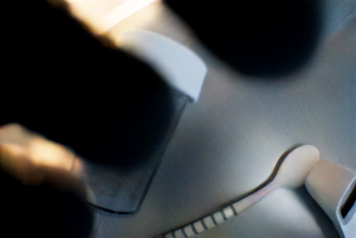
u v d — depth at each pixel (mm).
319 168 122
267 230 134
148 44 95
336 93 146
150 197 144
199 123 150
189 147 148
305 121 145
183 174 145
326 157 139
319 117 144
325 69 150
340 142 139
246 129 147
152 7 167
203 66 111
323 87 148
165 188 144
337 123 142
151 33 95
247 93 151
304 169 132
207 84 154
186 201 142
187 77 102
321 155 139
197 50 158
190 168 146
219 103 151
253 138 146
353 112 142
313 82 149
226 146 146
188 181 144
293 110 147
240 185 141
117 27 166
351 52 151
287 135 144
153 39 95
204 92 153
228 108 150
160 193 144
